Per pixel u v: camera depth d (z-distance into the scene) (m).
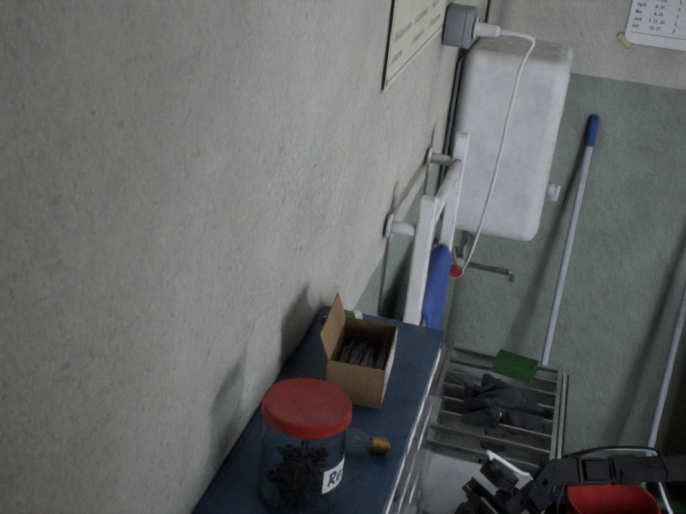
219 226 0.732
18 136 0.434
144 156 0.572
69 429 0.544
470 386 2.556
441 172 2.188
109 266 0.553
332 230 1.150
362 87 1.164
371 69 1.195
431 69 1.730
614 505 3.073
